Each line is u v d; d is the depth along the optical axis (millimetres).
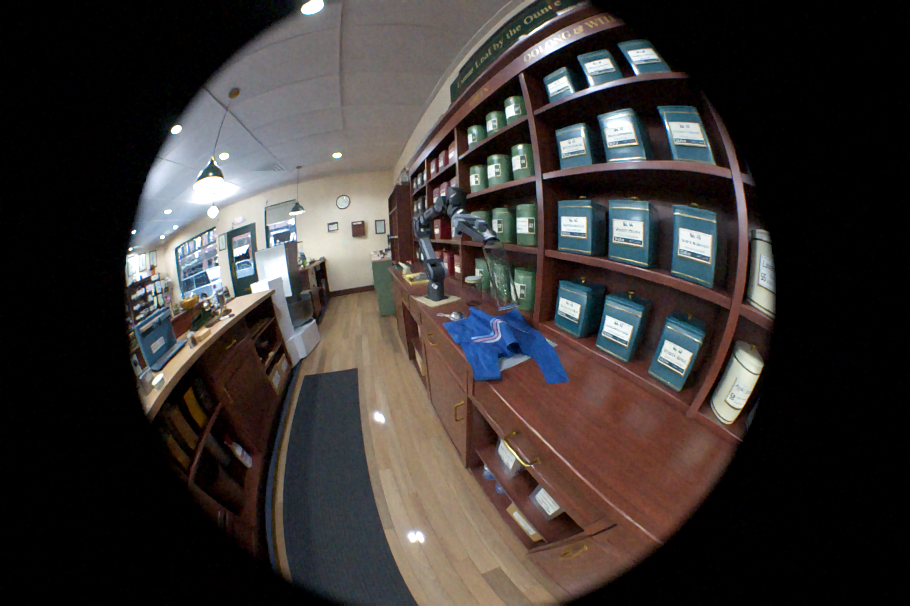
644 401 274
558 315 614
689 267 203
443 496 747
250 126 856
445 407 985
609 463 184
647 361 363
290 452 831
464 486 807
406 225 2211
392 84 1178
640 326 353
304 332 2042
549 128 492
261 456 619
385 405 1454
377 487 769
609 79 175
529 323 723
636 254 330
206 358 462
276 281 1651
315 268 3223
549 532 307
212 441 366
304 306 2119
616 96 208
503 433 459
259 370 1009
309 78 695
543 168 523
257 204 3031
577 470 198
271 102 726
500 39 478
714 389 143
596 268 596
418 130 2145
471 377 603
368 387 1651
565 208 495
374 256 3495
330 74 765
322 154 2434
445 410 997
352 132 2023
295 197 3457
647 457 152
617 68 129
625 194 418
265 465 625
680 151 131
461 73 950
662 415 214
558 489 260
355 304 3866
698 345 185
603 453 208
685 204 233
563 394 374
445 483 832
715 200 127
